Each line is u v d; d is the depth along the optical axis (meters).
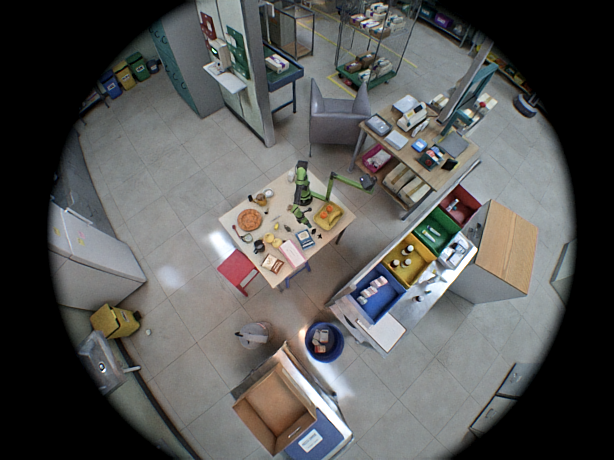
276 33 3.798
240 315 2.400
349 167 3.063
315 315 2.437
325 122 2.566
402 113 2.469
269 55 2.756
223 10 1.801
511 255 1.940
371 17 2.930
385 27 2.804
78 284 1.689
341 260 2.665
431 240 1.551
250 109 2.826
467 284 2.265
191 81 2.789
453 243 1.796
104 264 1.823
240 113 3.184
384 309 1.383
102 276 1.866
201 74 2.809
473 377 2.252
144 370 2.137
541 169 3.383
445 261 1.720
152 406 1.925
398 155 2.247
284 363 1.557
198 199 2.861
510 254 1.943
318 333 2.328
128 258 2.344
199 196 2.877
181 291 2.454
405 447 1.993
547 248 2.851
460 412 2.118
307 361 2.273
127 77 3.405
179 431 1.951
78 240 1.641
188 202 2.840
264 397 1.467
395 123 2.405
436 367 2.288
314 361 2.276
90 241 1.823
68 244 1.468
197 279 2.510
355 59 3.755
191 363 2.202
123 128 3.258
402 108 2.391
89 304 1.962
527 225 2.064
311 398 1.484
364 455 1.964
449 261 1.720
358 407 2.133
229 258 2.157
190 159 3.075
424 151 2.286
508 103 3.954
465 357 2.329
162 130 3.251
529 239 2.009
